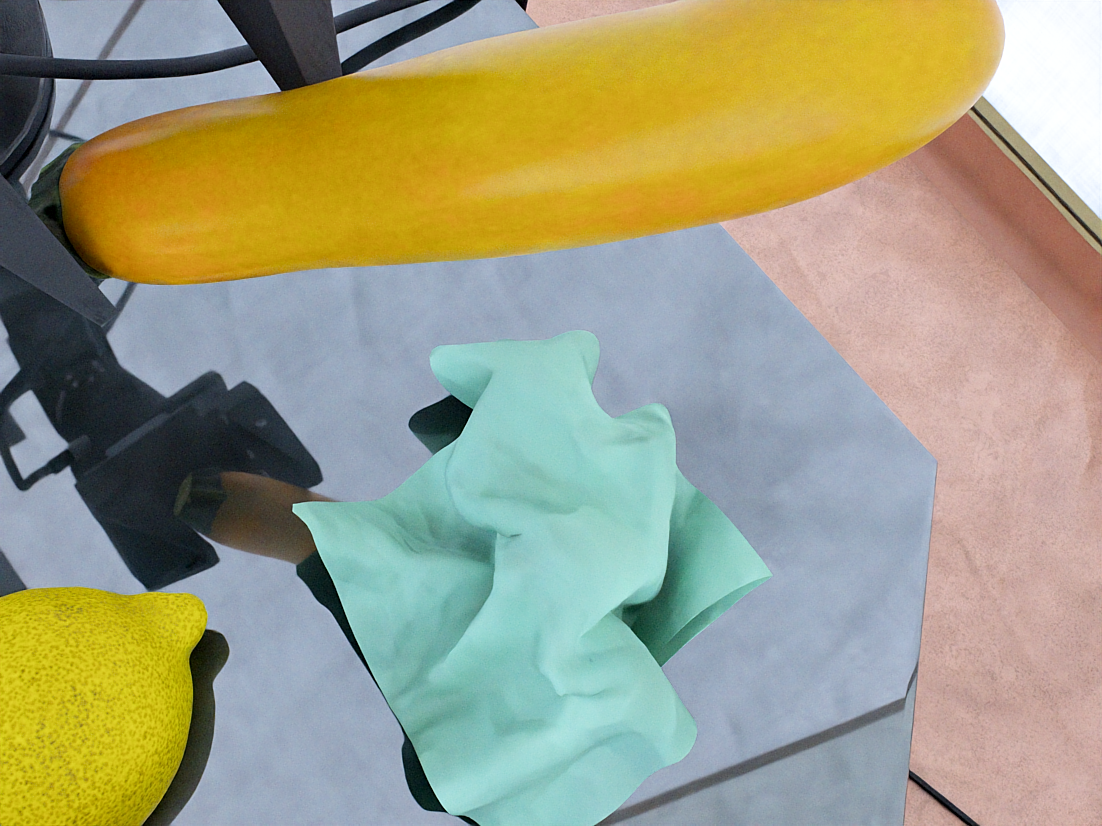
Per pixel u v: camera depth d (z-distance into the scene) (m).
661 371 0.396
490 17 0.442
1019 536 1.207
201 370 0.372
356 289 0.390
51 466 0.353
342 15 0.411
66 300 0.227
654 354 0.398
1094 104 1.158
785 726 0.356
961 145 1.329
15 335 0.367
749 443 0.391
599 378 0.391
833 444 0.395
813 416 0.398
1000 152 1.290
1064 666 1.161
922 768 1.100
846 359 1.256
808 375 0.404
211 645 0.340
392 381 0.380
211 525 0.353
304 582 0.351
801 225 1.312
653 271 0.410
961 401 1.258
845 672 0.366
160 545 0.349
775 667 0.363
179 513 0.353
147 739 0.279
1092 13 1.104
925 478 0.395
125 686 0.277
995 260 1.336
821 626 0.370
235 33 0.422
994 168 1.309
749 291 0.413
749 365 0.402
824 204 1.328
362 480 0.366
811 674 0.364
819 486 0.388
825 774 0.353
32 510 0.347
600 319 0.400
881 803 0.352
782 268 1.287
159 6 0.421
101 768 0.268
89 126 0.399
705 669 0.359
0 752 0.257
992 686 1.142
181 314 0.378
